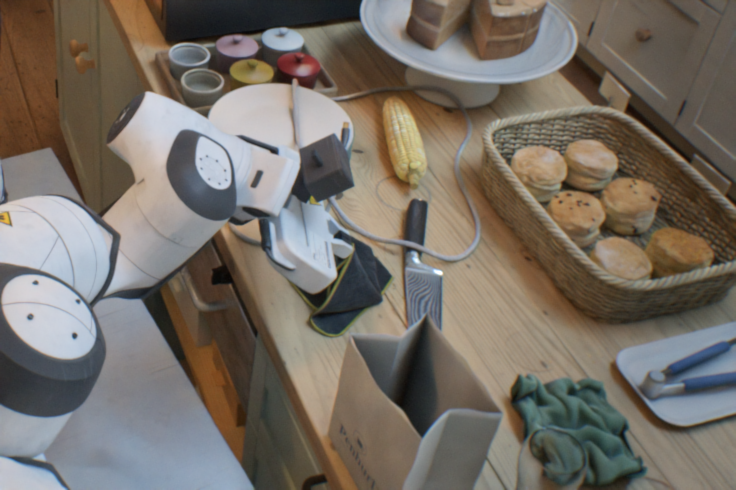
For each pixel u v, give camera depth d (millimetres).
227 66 1580
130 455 1184
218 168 1019
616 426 1059
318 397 1110
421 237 1289
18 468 619
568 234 1277
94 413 1229
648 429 1086
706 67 2680
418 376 1038
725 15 2590
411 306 1210
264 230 1093
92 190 2405
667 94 2843
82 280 802
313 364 1146
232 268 1289
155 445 1195
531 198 1254
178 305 1883
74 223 815
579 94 1575
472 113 1530
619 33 2994
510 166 1373
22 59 3225
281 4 1658
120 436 1204
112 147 1068
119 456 1183
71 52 2144
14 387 613
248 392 1369
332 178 1088
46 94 3077
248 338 1325
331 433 1059
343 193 1379
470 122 1501
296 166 1067
